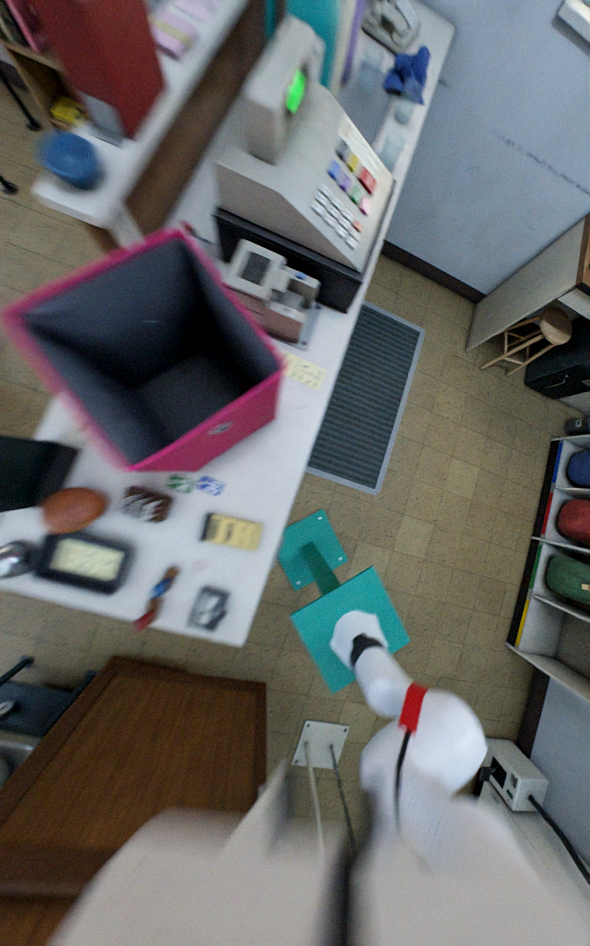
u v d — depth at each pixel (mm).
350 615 692
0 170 1281
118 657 1247
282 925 66
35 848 565
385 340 1677
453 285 1774
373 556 1567
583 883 1102
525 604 1687
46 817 625
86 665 1226
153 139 405
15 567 429
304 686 1434
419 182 1264
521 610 1707
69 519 420
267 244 495
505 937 62
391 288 1718
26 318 264
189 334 466
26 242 1290
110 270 280
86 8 260
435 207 1350
